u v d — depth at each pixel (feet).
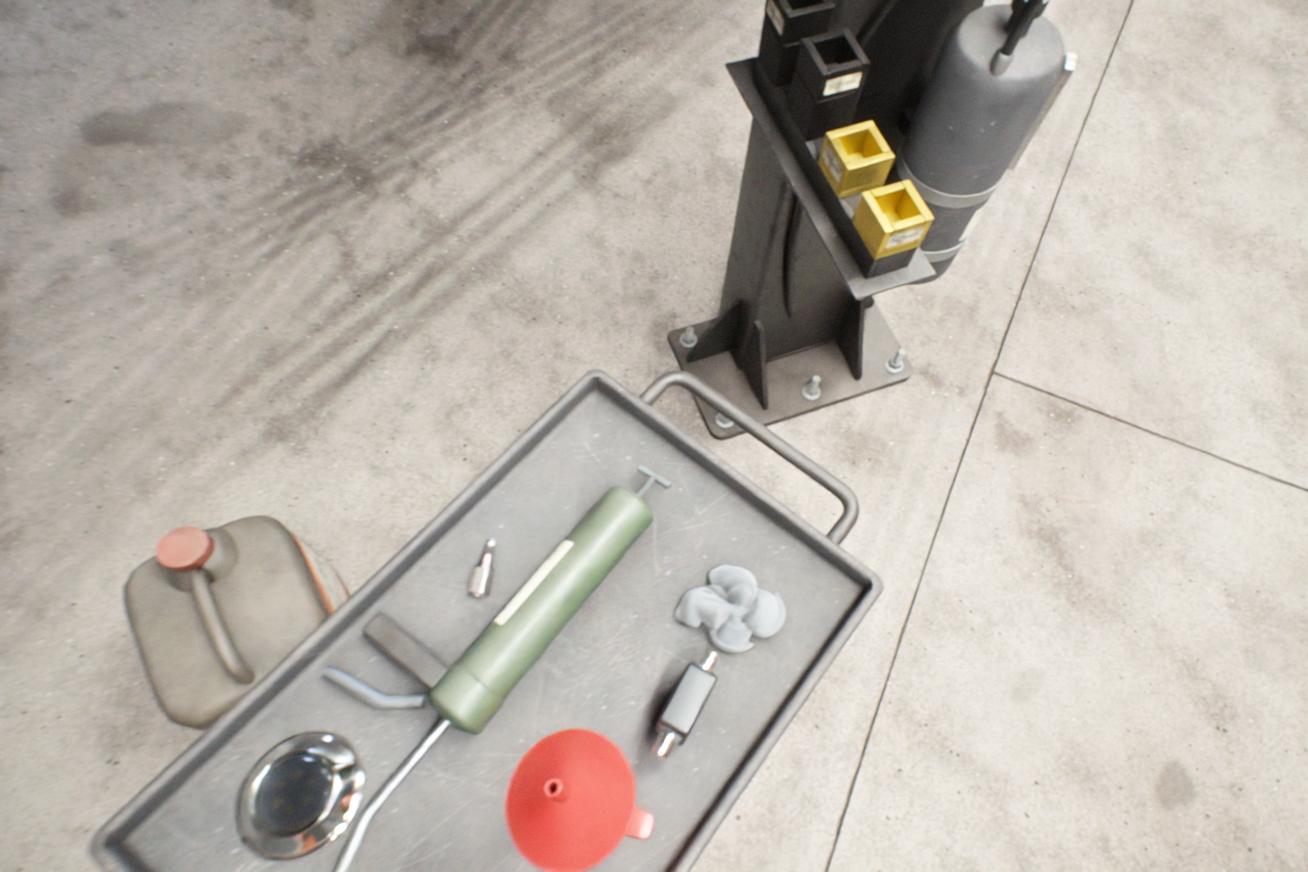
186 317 6.170
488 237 6.687
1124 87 7.885
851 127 3.245
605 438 2.974
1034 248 6.995
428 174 6.928
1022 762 5.164
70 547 5.387
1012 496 5.961
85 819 4.752
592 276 6.588
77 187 6.602
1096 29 8.211
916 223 3.055
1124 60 8.041
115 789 4.817
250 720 2.482
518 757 2.487
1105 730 5.286
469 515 2.808
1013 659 5.439
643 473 2.823
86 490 5.554
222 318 6.187
